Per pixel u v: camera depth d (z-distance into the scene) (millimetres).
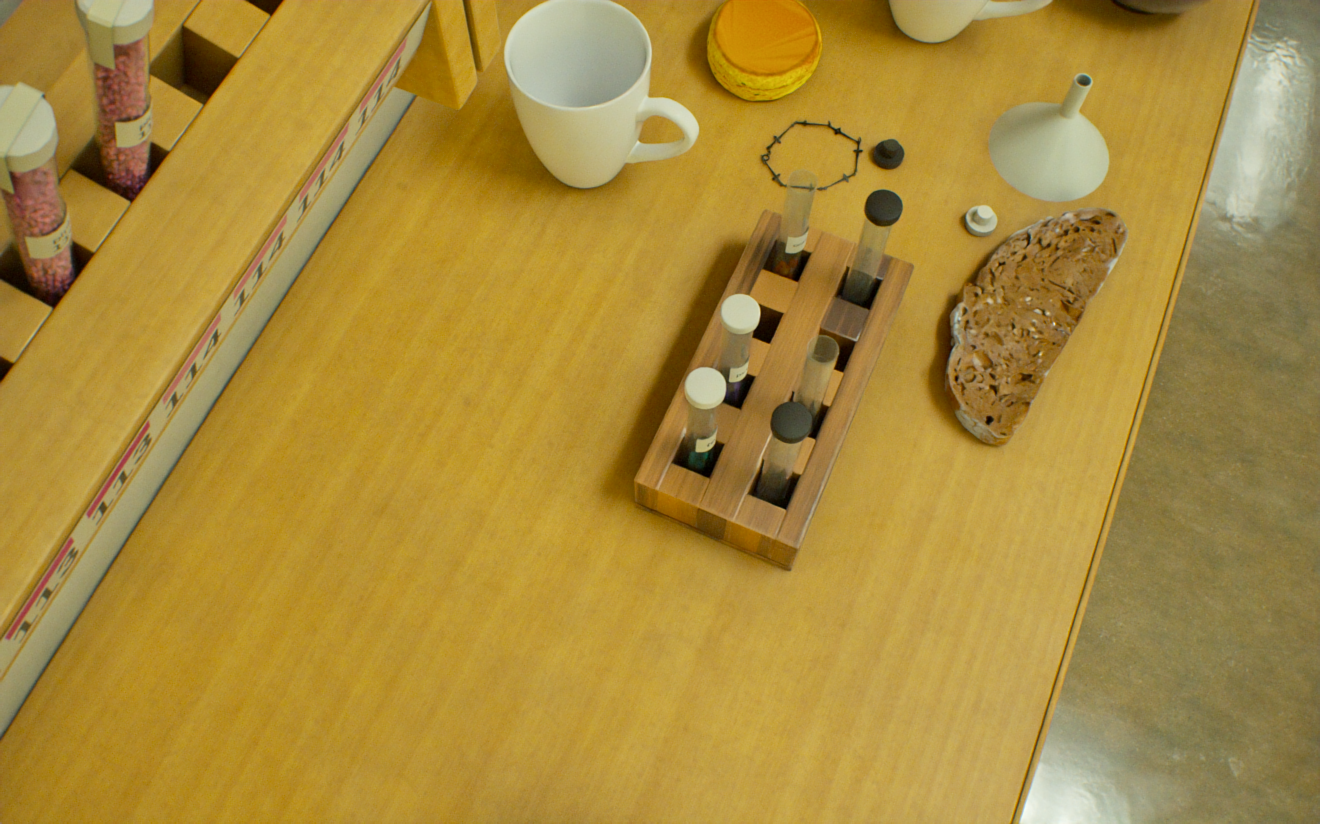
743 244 744
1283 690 1532
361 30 417
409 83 496
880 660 638
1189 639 1558
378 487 675
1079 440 693
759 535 629
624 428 692
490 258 738
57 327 358
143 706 623
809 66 775
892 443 690
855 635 644
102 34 289
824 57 806
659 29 814
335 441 686
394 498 673
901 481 681
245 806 603
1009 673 636
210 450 683
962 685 633
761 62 768
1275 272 1792
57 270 351
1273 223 1829
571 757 616
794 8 785
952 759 618
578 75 743
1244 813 1468
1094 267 726
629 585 654
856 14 822
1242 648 1554
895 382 706
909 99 793
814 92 794
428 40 463
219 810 602
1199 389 1709
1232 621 1569
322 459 682
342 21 415
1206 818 1465
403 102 780
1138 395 705
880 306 682
